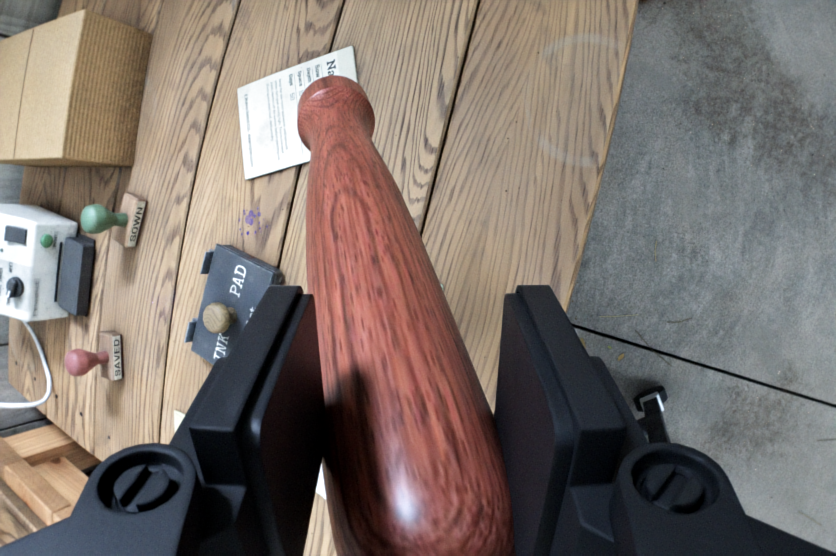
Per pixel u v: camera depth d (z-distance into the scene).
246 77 0.431
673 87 0.993
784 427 0.941
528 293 0.082
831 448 0.900
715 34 0.949
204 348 0.440
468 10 0.360
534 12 0.342
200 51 0.449
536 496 0.061
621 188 1.049
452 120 0.369
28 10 0.518
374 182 0.158
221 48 0.440
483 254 0.366
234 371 0.061
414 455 0.078
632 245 1.048
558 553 0.056
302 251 0.418
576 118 0.338
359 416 0.087
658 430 0.784
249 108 0.427
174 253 0.469
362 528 0.073
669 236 1.019
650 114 1.016
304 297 0.084
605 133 0.332
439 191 0.375
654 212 1.028
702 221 0.992
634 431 0.062
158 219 0.475
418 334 0.101
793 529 0.931
